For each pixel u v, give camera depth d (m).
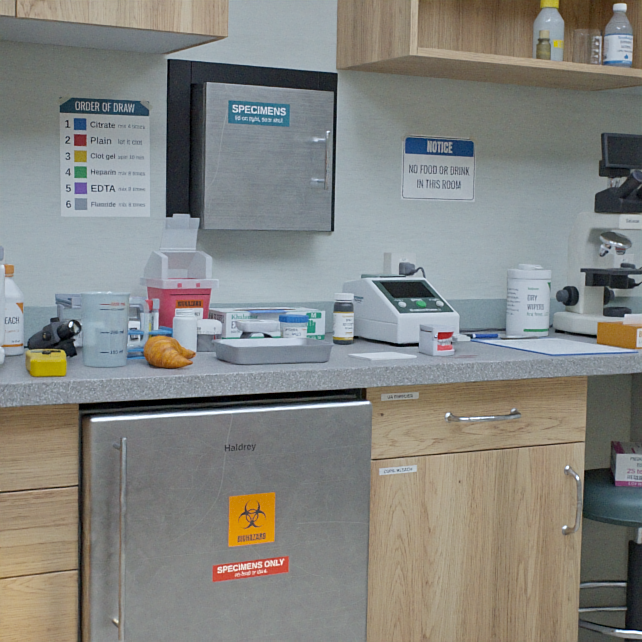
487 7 3.094
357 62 2.836
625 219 2.943
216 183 2.706
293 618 2.275
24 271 2.612
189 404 2.212
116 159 2.687
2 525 2.043
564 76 2.976
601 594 3.459
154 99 2.719
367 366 2.310
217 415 2.169
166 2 2.376
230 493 2.193
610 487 2.859
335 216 2.958
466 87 3.107
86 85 2.644
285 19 2.854
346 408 2.293
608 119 3.334
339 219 2.964
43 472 2.069
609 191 2.956
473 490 2.497
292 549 2.262
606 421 3.416
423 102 3.050
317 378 2.258
